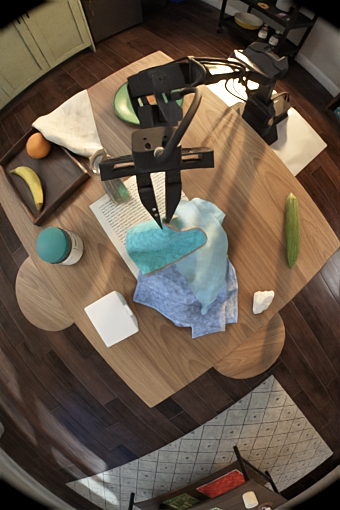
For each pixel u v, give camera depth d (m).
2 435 1.293
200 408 1.329
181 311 0.573
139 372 0.602
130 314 0.513
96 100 0.643
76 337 1.352
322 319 1.360
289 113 0.817
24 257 1.376
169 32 1.480
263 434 1.309
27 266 0.915
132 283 0.614
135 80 0.271
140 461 1.295
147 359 0.604
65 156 0.627
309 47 1.235
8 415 1.309
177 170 0.327
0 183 0.629
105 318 0.511
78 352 1.347
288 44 1.337
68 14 0.945
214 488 1.133
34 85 1.443
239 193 0.627
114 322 0.511
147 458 1.298
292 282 0.615
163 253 0.581
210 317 0.587
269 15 0.960
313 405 1.325
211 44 1.472
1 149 1.417
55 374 1.337
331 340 1.352
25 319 1.355
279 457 1.292
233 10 1.420
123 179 0.628
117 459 1.300
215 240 0.582
